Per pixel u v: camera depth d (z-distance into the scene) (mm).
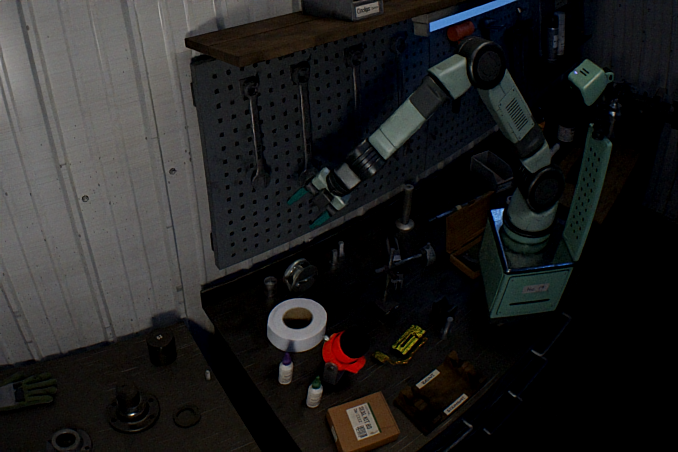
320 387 730
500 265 689
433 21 959
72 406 935
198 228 1183
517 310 634
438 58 1229
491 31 1294
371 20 860
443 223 1168
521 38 1319
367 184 1239
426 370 700
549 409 756
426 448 573
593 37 1596
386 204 1366
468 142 1359
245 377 1139
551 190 635
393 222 1277
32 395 966
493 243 767
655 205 1075
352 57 1134
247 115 1086
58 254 1109
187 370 995
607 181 878
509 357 597
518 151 686
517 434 763
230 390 1219
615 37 1414
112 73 1055
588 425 528
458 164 1364
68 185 1060
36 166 1054
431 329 808
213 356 1309
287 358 818
